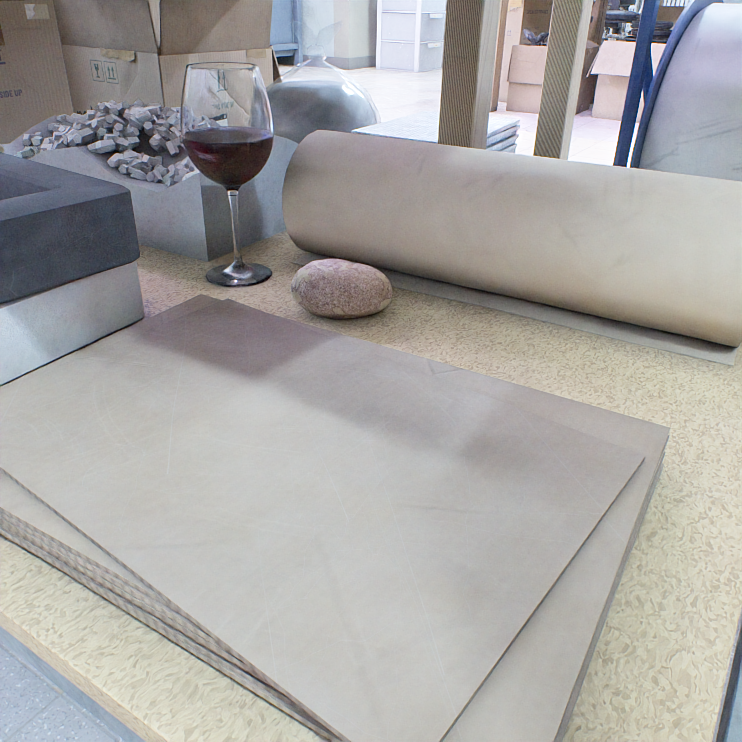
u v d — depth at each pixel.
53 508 0.377
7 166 0.660
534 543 0.359
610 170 0.649
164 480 0.400
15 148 1.008
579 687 0.312
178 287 0.763
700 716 0.317
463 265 0.706
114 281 0.639
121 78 1.495
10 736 0.572
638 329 0.683
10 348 0.563
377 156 0.736
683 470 0.483
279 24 5.382
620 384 0.588
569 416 0.476
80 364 0.522
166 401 0.477
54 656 0.345
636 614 0.369
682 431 0.526
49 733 0.575
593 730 0.311
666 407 0.557
